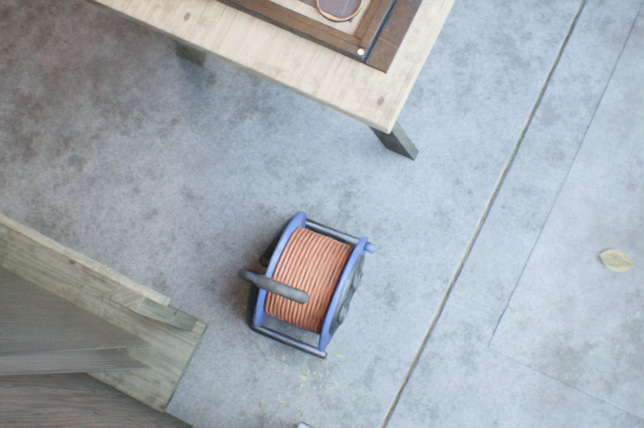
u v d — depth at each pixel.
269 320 2.195
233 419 2.161
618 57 2.246
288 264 1.972
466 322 2.164
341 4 1.486
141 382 2.120
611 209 2.182
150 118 2.298
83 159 2.292
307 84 1.470
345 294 1.971
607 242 2.170
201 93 2.300
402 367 2.156
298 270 1.967
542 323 2.148
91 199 2.274
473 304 2.170
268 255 2.078
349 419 2.144
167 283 2.226
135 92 2.313
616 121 2.217
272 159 2.260
